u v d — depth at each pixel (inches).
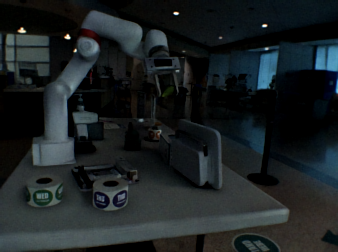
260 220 25.58
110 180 26.21
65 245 20.49
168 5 321.42
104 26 34.23
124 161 33.36
